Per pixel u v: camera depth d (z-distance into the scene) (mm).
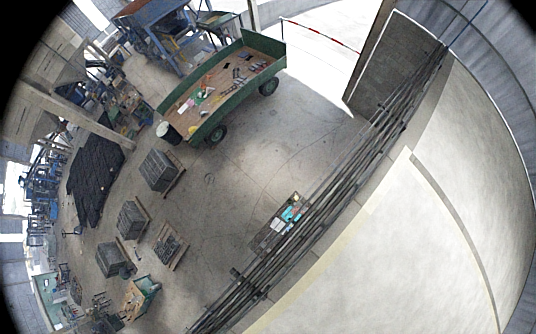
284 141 4255
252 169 4212
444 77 1084
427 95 1056
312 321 950
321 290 964
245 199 4166
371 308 952
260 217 4138
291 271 973
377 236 983
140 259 4063
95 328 2993
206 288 4022
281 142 4254
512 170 1017
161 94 4430
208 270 4055
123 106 4186
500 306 889
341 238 984
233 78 3492
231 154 4241
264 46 3259
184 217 4144
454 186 1002
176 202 4170
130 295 3165
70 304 3760
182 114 3443
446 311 932
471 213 986
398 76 2390
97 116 4493
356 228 987
